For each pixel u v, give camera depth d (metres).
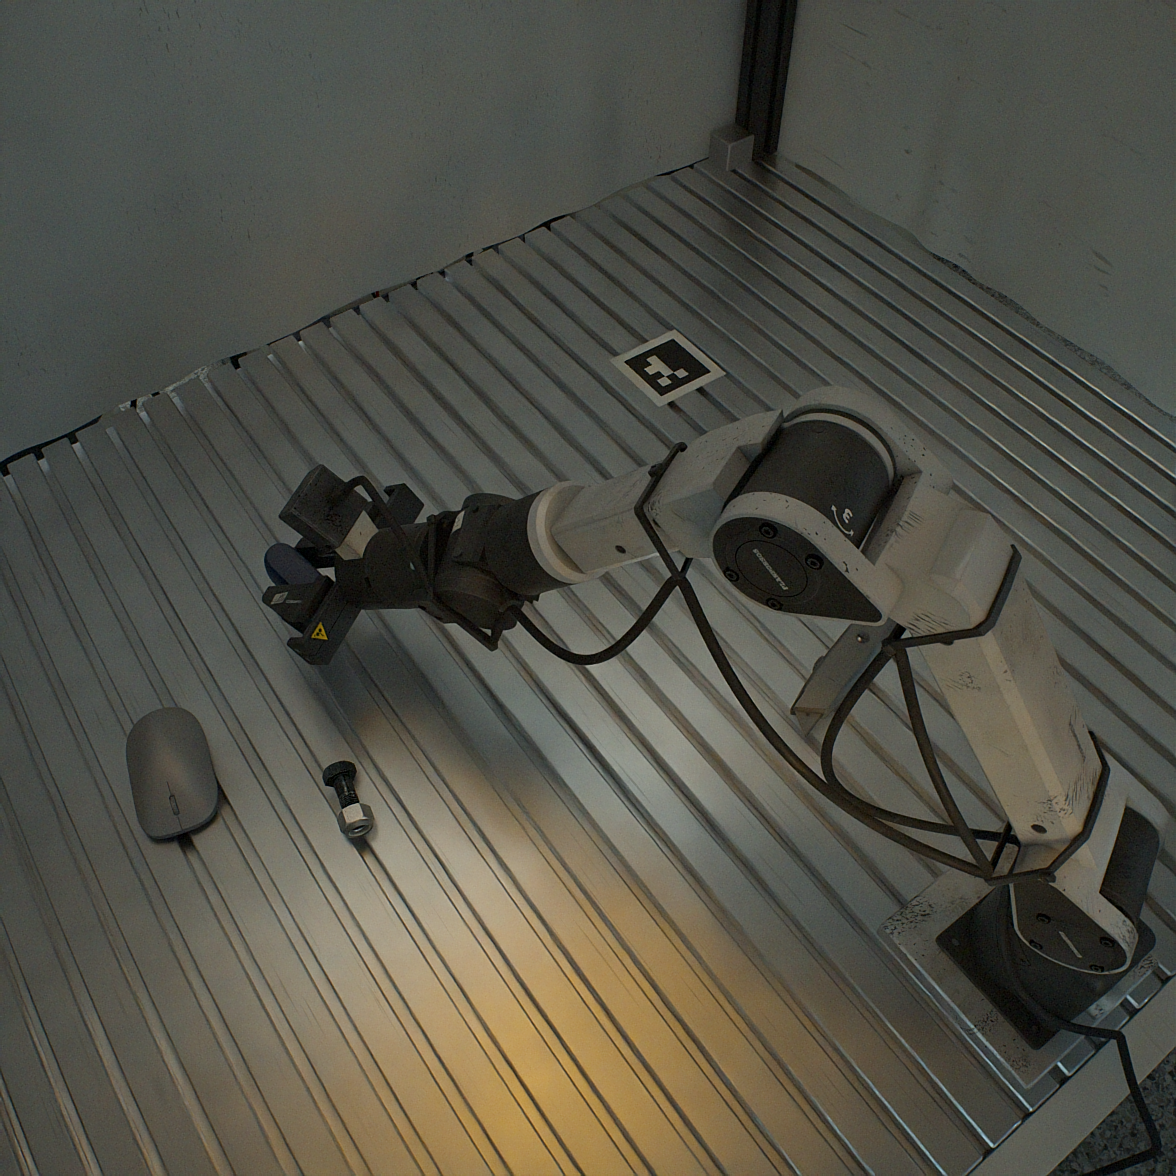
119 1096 0.647
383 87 0.952
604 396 1.010
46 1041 0.675
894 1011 0.666
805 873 0.725
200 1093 0.644
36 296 0.892
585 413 1.014
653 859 0.733
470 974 0.688
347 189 1.011
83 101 0.804
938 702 0.816
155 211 0.909
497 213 1.133
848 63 1.109
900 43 1.035
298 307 1.062
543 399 1.010
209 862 0.737
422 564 0.651
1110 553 0.885
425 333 1.077
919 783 0.763
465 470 0.957
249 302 1.024
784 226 1.173
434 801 0.762
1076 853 0.525
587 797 0.762
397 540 0.697
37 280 0.884
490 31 0.976
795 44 1.154
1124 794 0.560
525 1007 0.686
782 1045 0.656
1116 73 0.865
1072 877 0.525
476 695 0.815
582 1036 0.663
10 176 0.813
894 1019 0.663
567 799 0.774
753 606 0.860
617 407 1.001
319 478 0.698
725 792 0.762
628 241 1.159
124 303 0.946
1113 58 0.862
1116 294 0.978
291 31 0.869
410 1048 0.660
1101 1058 0.646
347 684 0.823
